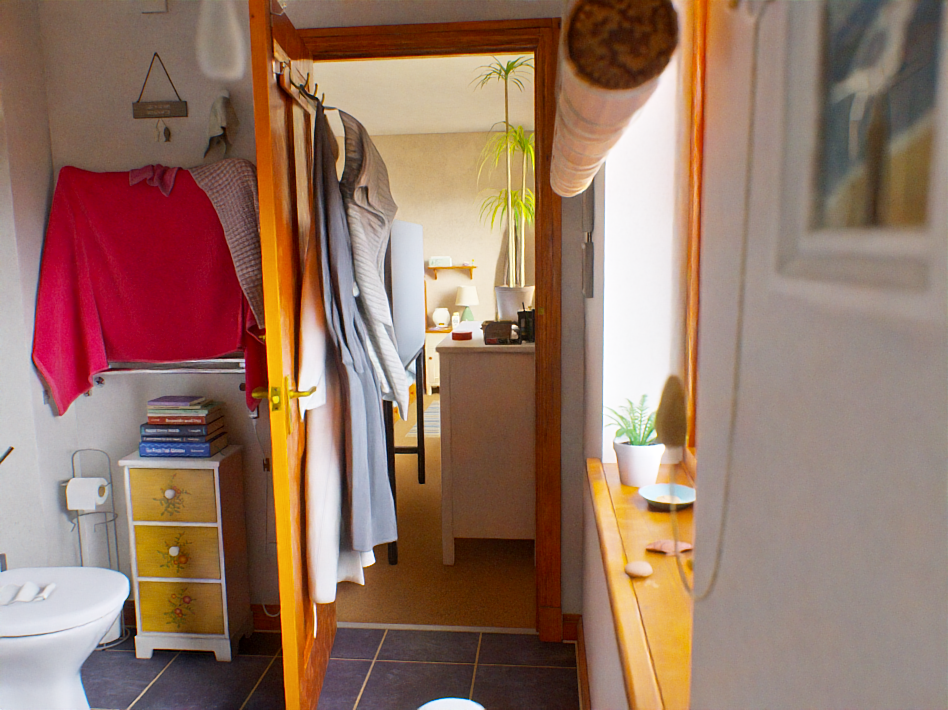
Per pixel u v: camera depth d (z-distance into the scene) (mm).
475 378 3275
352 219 2172
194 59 2588
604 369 1703
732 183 529
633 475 1551
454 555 3512
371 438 2194
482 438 3310
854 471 320
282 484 1973
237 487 2712
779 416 423
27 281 2555
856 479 318
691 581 1121
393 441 3340
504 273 7332
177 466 2563
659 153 1626
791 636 402
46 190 2652
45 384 2646
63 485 2666
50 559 2672
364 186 2163
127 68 2615
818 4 328
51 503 2677
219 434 2680
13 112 2488
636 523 1355
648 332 1682
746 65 491
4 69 2447
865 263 279
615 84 530
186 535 2597
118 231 2588
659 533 1307
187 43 2583
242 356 2722
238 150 2618
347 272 2076
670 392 524
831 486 346
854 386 320
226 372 2643
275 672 2570
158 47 2594
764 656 452
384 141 7394
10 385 2576
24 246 2540
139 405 2787
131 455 2622
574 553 2706
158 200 2571
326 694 2439
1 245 2507
